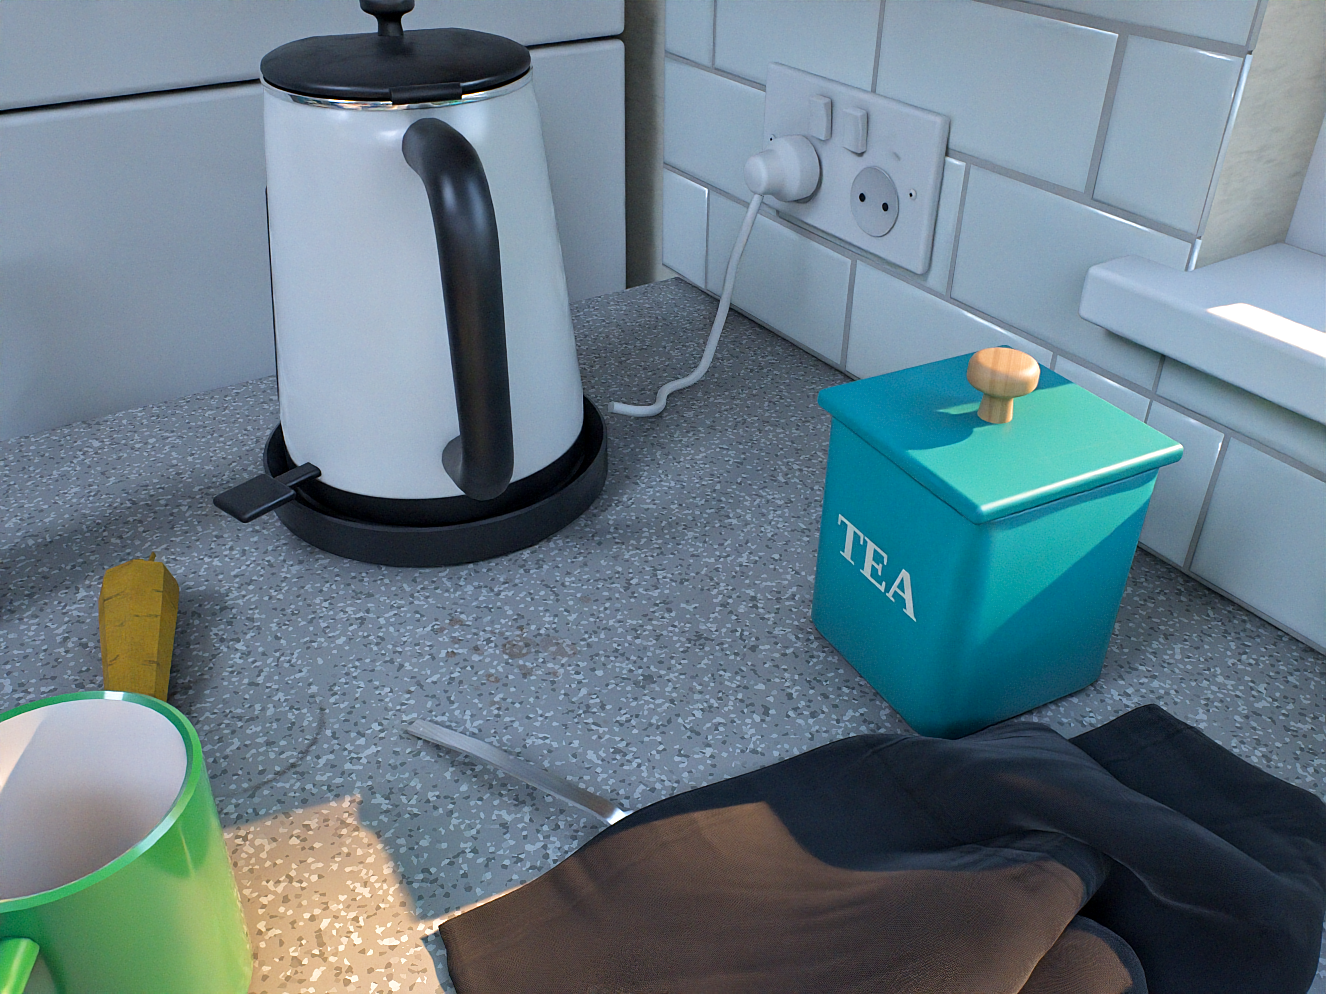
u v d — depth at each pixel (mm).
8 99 600
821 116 653
